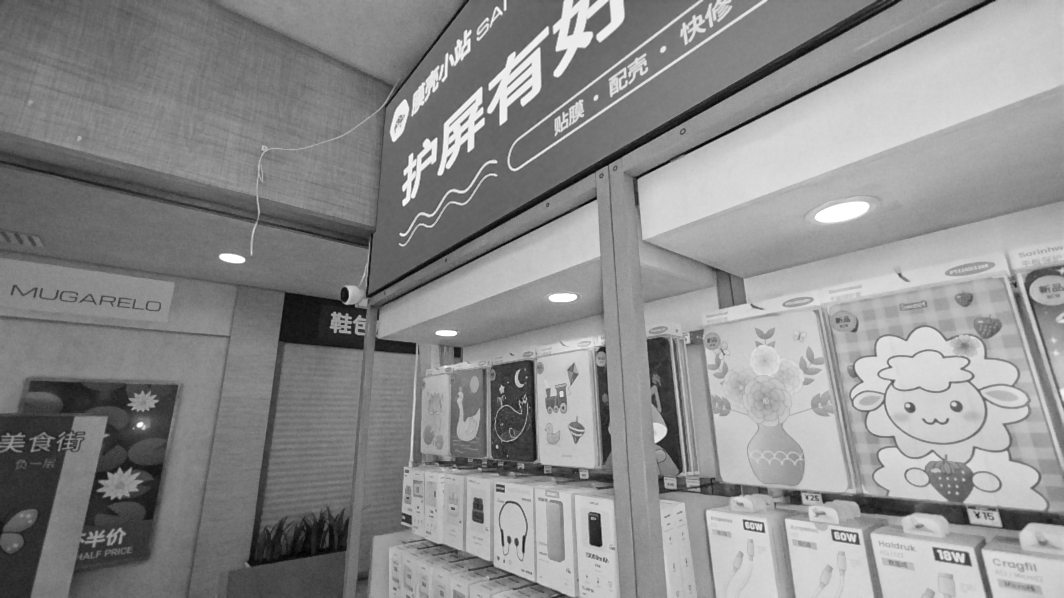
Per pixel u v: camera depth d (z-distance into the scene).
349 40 1.645
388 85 1.854
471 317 1.292
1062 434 0.605
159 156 1.307
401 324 1.454
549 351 1.159
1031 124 0.469
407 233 1.443
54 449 4.096
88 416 4.278
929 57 0.492
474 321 1.344
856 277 0.814
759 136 0.627
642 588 0.617
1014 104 0.438
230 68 1.481
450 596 1.176
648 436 0.665
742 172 0.638
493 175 1.090
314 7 1.513
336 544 5.279
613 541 0.840
